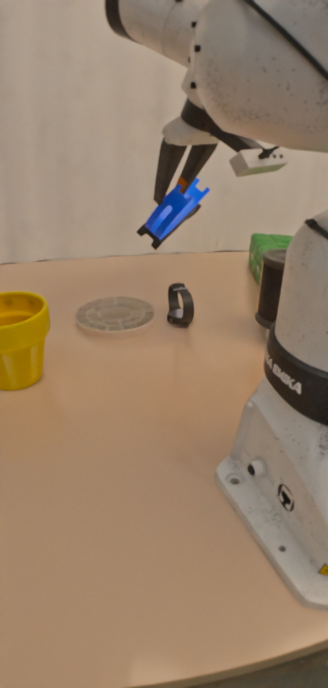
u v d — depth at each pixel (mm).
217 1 173
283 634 229
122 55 717
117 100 764
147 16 353
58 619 238
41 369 488
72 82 722
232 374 511
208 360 539
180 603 254
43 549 288
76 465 370
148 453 388
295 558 275
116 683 199
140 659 216
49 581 264
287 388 287
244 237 971
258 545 297
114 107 770
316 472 264
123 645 224
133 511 326
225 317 654
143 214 895
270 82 177
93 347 563
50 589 258
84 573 272
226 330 615
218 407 452
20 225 845
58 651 216
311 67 167
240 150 490
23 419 425
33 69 699
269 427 304
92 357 540
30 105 733
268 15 153
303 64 167
